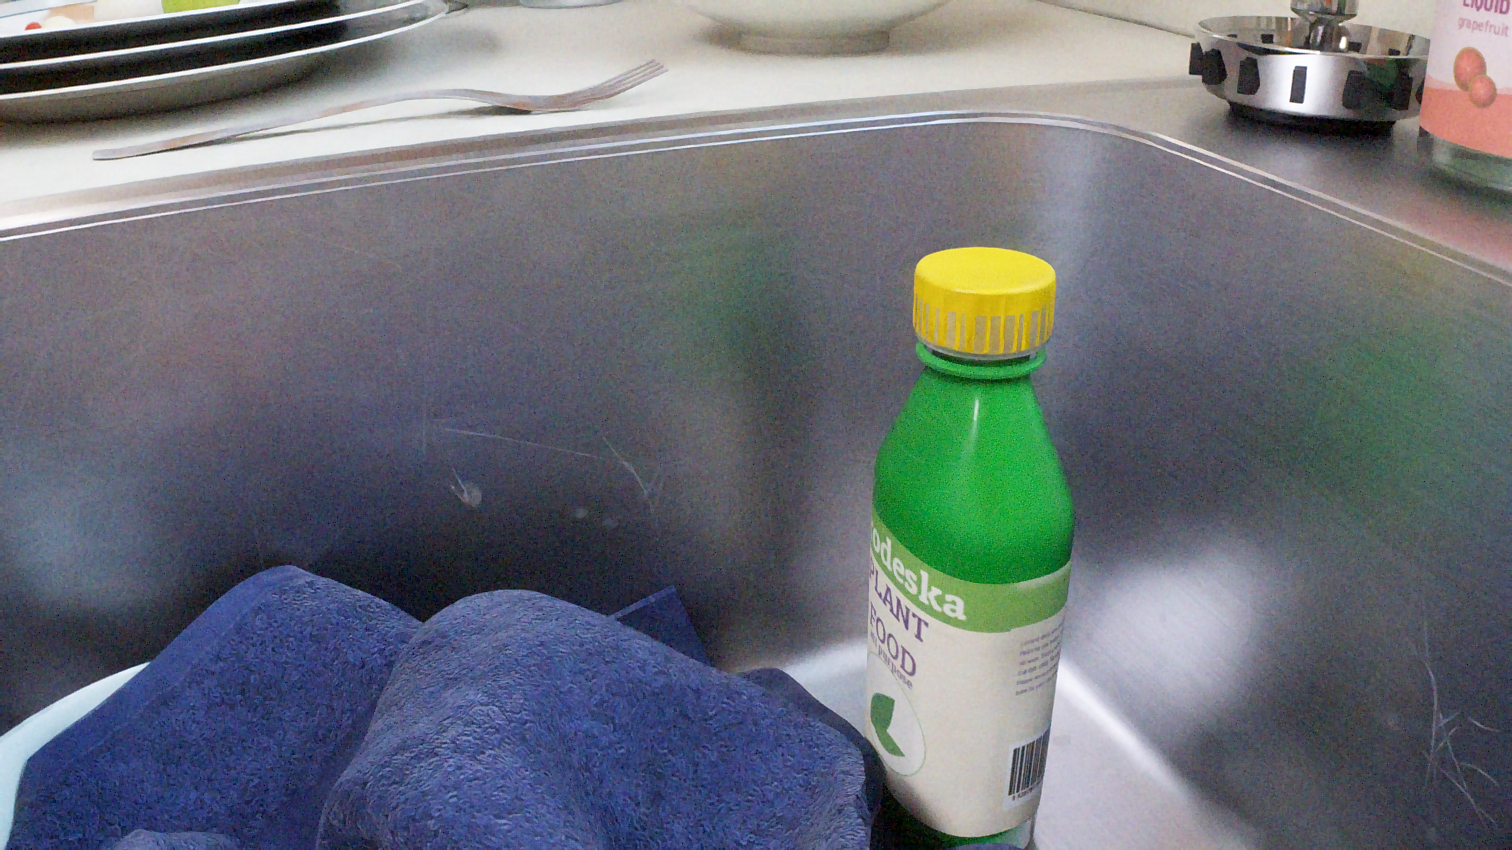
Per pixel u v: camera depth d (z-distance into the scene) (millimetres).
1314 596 320
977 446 302
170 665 329
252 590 344
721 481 405
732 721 296
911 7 480
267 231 326
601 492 391
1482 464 264
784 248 384
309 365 343
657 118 375
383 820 247
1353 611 307
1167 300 365
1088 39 542
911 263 401
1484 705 269
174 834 270
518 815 240
